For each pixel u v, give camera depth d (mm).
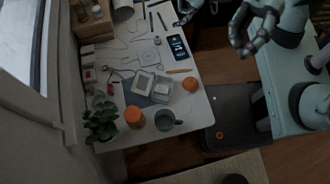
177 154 1516
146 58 931
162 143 1544
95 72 889
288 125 571
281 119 581
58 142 511
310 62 639
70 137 550
